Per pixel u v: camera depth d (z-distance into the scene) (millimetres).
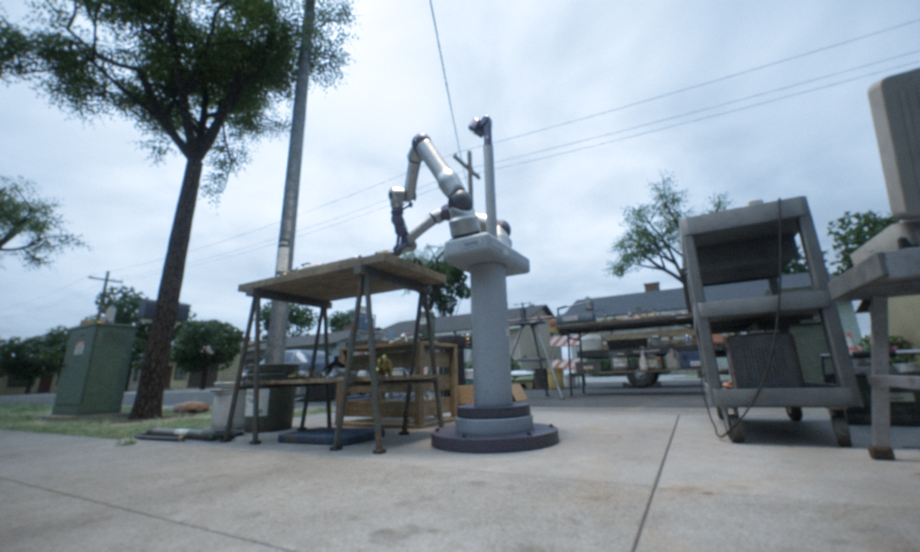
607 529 700
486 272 1781
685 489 924
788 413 2005
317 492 1000
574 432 1845
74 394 3893
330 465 1315
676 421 2127
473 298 1792
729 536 653
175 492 1049
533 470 1148
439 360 2501
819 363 3331
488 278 1773
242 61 4438
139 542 718
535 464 1223
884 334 1160
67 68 4233
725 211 1590
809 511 751
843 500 804
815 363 3343
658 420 2169
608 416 2447
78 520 852
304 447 1697
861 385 1776
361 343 2539
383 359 1936
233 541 707
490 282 1769
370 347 1619
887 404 1134
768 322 1620
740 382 1514
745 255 1719
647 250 12589
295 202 4130
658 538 655
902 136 917
